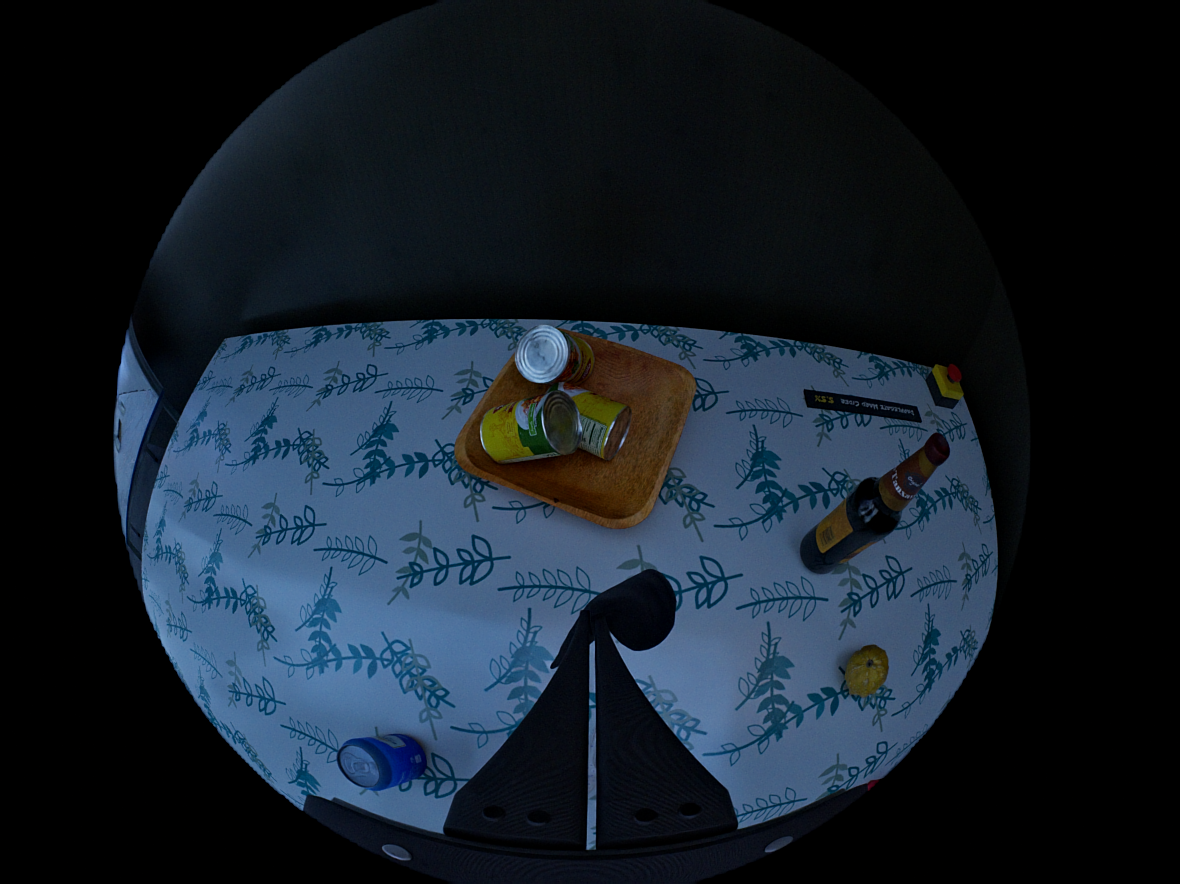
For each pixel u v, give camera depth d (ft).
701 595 1.542
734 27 0.888
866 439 1.872
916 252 1.679
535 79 1.358
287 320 2.795
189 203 1.485
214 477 1.976
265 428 2.156
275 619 1.512
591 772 1.168
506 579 1.629
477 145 1.679
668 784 0.206
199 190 1.437
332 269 2.374
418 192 1.914
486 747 1.249
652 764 0.231
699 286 2.314
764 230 1.909
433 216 2.054
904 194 1.389
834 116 1.185
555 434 1.550
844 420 1.946
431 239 2.191
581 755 0.250
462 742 1.259
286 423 2.161
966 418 1.890
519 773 0.225
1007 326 1.377
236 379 2.456
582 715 0.303
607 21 1.031
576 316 2.640
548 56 1.242
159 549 1.665
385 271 2.401
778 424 1.958
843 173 1.467
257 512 1.834
